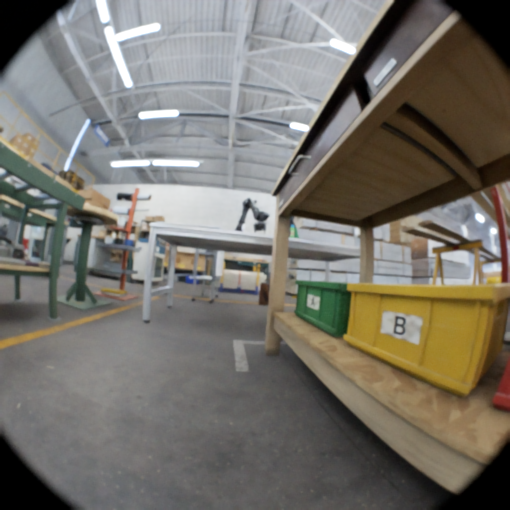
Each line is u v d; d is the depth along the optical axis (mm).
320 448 294
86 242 1279
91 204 1211
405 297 302
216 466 233
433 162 384
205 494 147
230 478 202
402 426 147
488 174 300
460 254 5236
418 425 119
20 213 1090
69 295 1087
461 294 171
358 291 451
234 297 3530
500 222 463
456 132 233
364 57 229
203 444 298
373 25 136
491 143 171
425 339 227
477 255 803
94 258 3511
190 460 235
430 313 233
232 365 792
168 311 1695
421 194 697
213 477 198
